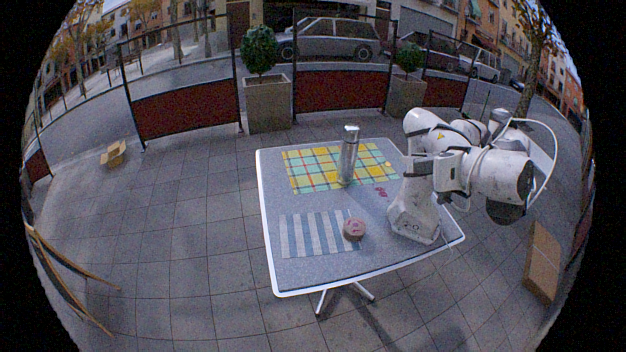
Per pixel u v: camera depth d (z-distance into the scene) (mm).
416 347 902
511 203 302
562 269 872
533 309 772
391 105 3100
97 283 981
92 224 1394
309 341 991
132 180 1918
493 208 340
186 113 2350
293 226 739
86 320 667
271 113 2516
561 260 977
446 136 494
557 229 1343
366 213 790
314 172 957
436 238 685
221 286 1222
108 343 636
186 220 1601
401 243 687
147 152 2320
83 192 1691
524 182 225
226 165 2151
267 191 863
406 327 1019
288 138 2554
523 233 1439
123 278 1102
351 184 906
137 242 1370
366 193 869
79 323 584
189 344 880
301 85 2601
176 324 962
